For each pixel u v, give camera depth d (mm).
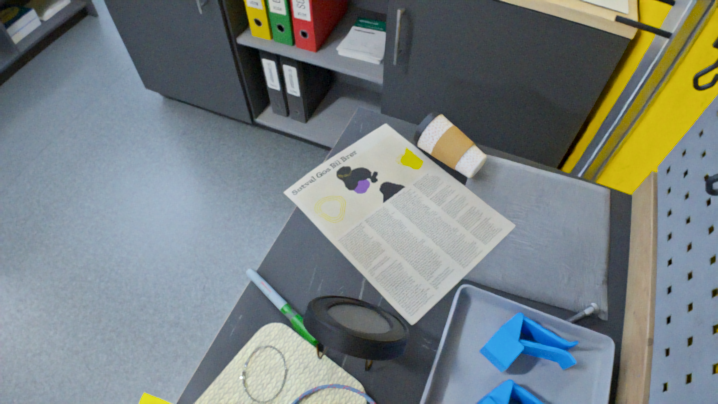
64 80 2027
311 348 491
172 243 1514
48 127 1835
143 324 1338
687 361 363
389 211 607
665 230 498
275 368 476
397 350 401
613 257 574
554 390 469
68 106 1916
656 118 675
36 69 2082
